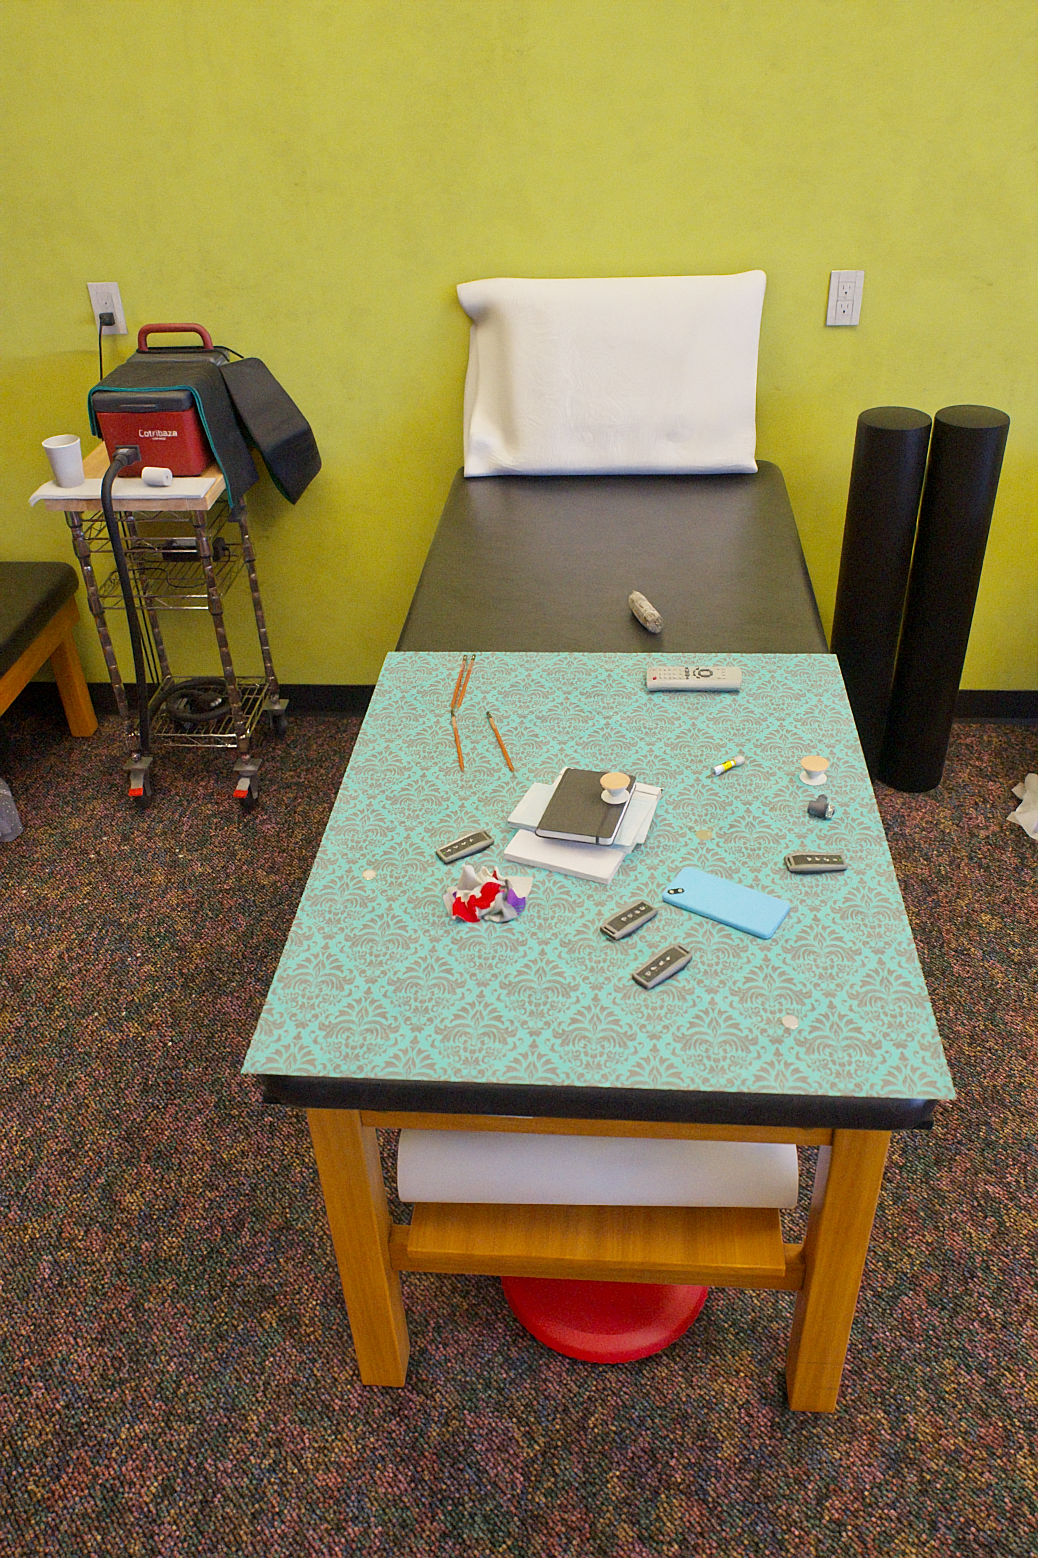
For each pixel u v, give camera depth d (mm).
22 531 3157
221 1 2448
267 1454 1739
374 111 2538
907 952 1444
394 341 2803
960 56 2399
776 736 1838
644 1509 1659
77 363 2893
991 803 2945
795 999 1388
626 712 1912
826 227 2593
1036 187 2518
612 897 1547
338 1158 1512
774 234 2609
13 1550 1647
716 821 1670
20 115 2597
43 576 3067
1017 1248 1961
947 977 2468
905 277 2636
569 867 1581
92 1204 2099
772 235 2610
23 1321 1924
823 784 1731
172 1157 2174
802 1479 1683
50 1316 1929
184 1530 1660
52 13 2484
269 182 2632
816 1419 1750
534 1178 1621
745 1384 1796
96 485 2627
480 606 2236
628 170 2562
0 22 2501
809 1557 1602
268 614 3237
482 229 2651
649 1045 1339
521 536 2490
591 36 2430
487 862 1615
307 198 2644
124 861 2890
